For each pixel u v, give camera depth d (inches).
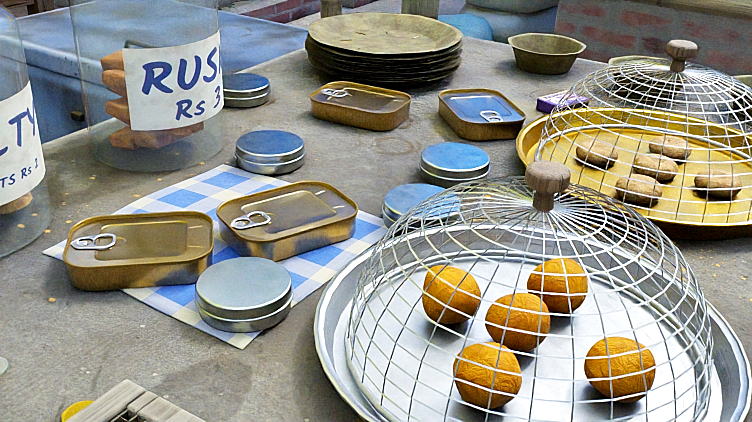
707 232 25.37
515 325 19.13
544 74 40.83
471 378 17.32
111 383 18.58
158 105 27.60
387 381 18.81
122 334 20.26
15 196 22.94
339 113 33.42
